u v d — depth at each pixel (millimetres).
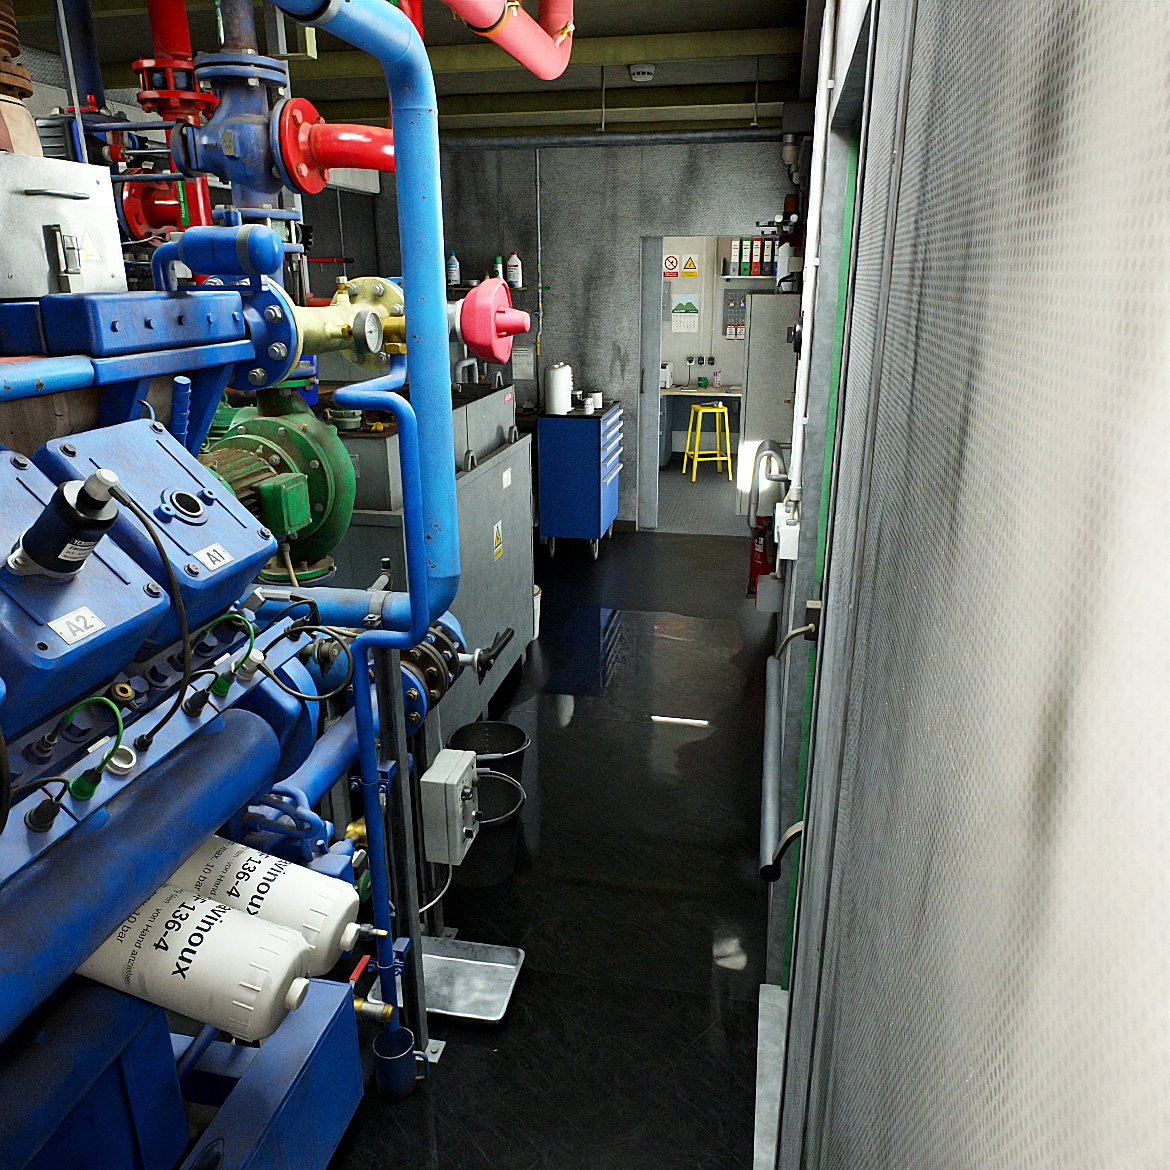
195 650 1171
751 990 2427
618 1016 2344
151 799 1069
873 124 857
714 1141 2006
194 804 1107
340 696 2796
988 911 279
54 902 910
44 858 952
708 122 5131
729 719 3896
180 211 2430
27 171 1274
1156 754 170
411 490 1647
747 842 3056
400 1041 2165
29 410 1270
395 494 2913
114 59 3634
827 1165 687
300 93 4336
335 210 5814
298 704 1357
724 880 2866
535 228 6173
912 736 434
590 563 5992
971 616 327
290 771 1409
